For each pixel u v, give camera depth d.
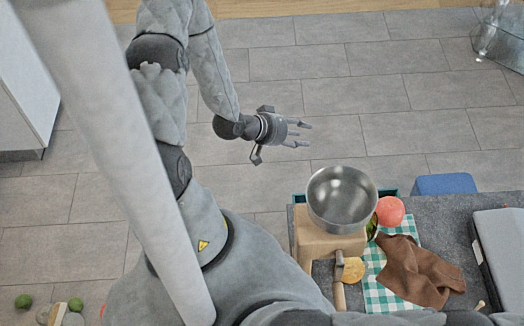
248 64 2.993
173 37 0.816
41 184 2.510
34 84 2.415
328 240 1.013
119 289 0.847
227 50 3.071
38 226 2.368
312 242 1.012
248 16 3.261
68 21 0.290
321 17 3.240
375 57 3.006
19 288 2.187
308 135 2.660
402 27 3.165
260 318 0.681
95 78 0.329
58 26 0.290
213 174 2.524
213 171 2.535
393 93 2.828
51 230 2.354
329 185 1.030
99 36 0.312
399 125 2.688
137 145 0.399
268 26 3.198
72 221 2.381
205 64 1.001
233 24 3.217
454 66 2.947
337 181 1.028
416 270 1.195
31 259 2.268
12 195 2.475
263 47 3.083
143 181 0.433
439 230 1.298
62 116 2.778
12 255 2.282
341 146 2.612
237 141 2.646
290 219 1.327
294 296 0.802
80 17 0.293
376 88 2.854
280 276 0.845
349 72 2.935
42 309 2.100
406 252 1.222
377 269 1.236
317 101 2.804
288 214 1.336
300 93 2.843
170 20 0.807
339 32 3.149
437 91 2.830
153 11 0.811
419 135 2.644
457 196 1.358
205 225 0.792
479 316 0.560
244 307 0.779
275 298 0.790
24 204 2.443
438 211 1.331
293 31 3.164
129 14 3.300
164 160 0.728
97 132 0.370
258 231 0.910
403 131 2.663
